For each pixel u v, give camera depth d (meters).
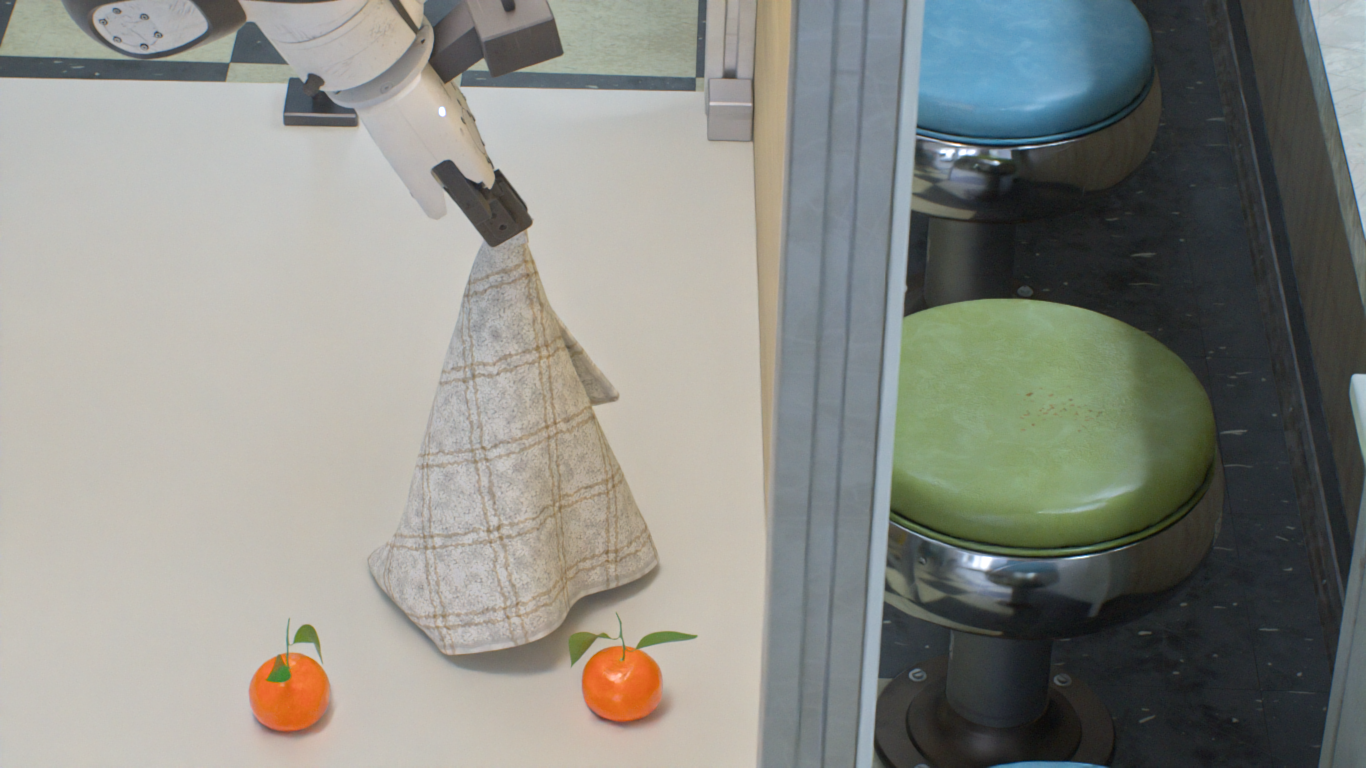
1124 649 3.898
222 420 2.662
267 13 2.143
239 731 2.382
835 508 1.461
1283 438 4.217
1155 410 3.516
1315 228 4.218
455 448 2.395
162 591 2.499
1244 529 4.075
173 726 2.385
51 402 2.675
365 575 2.519
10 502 2.576
